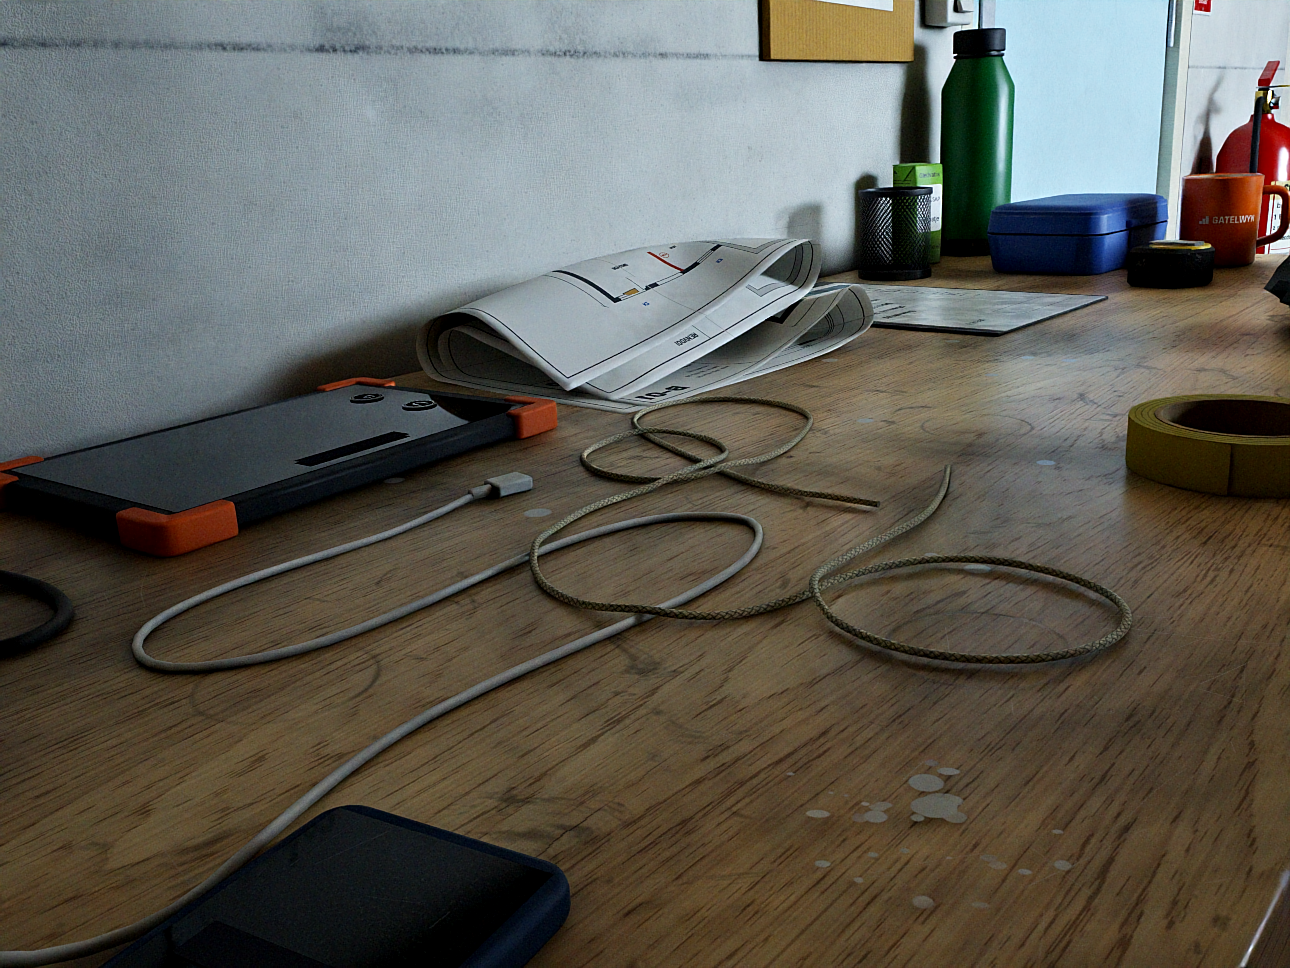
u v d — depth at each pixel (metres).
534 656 0.416
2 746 0.372
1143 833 0.297
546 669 0.406
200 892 0.288
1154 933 0.261
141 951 0.255
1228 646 0.396
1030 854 0.291
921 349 0.930
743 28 1.231
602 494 0.599
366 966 0.246
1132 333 0.950
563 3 1.030
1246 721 0.348
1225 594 0.438
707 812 0.316
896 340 0.973
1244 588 0.443
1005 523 0.526
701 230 1.225
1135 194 1.392
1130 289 1.179
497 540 0.538
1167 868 0.283
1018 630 0.417
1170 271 1.163
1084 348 0.901
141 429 0.792
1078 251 1.278
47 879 0.302
